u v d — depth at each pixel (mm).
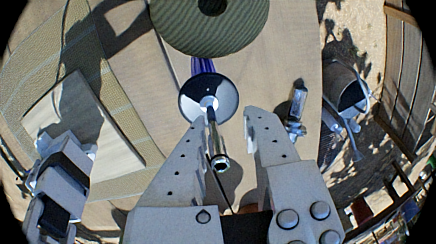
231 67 211
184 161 84
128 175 284
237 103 134
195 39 121
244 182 324
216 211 56
